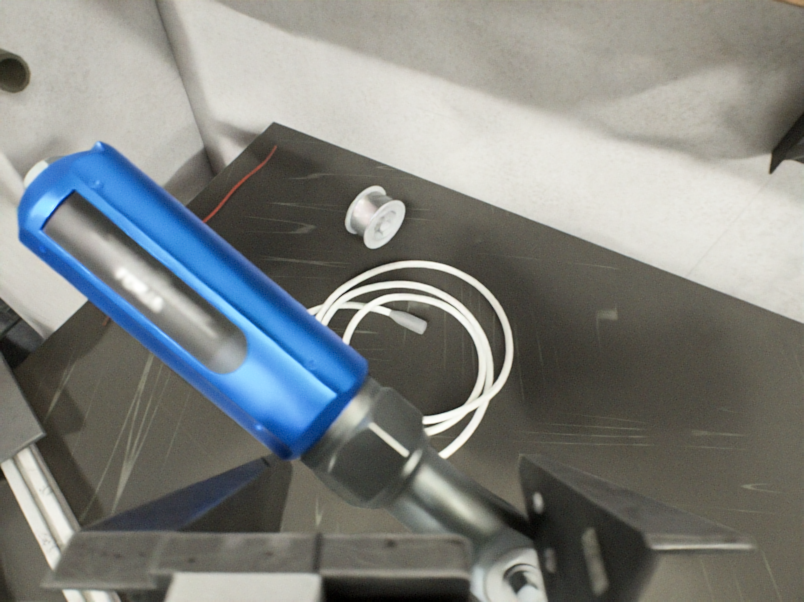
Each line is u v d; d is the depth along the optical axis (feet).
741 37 1.226
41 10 1.633
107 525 0.317
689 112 1.406
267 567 0.271
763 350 1.596
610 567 0.351
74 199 0.488
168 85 2.211
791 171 1.399
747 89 1.301
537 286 1.694
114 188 0.508
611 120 1.523
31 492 1.222
